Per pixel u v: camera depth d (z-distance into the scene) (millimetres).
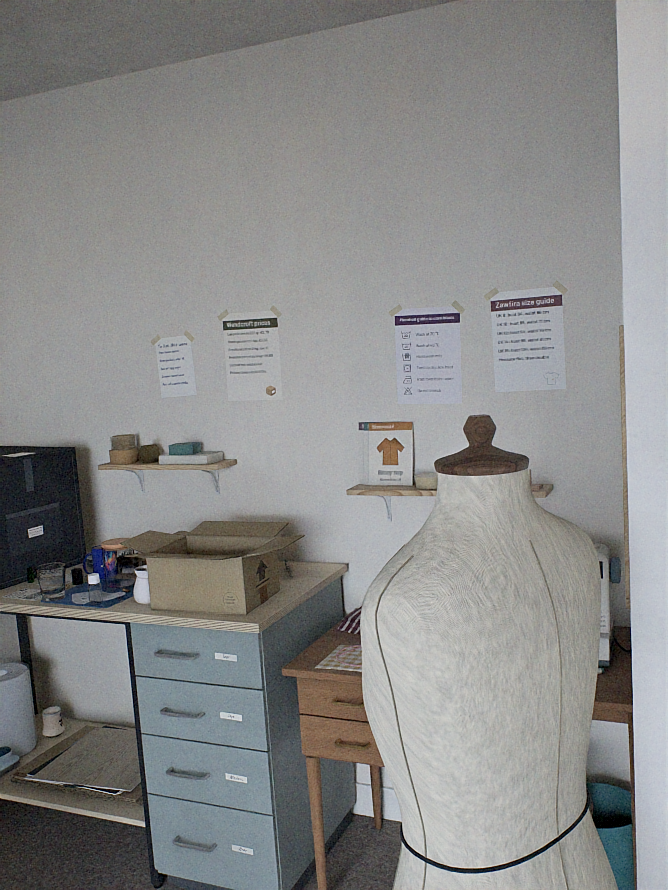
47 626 3516
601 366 2522
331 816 2829
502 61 2508
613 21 2378
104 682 3440
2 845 3003
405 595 913
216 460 3009
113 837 3007
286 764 2542
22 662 3504
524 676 947
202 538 2713
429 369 2727
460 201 2614
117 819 2729
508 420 2652
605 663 2272
